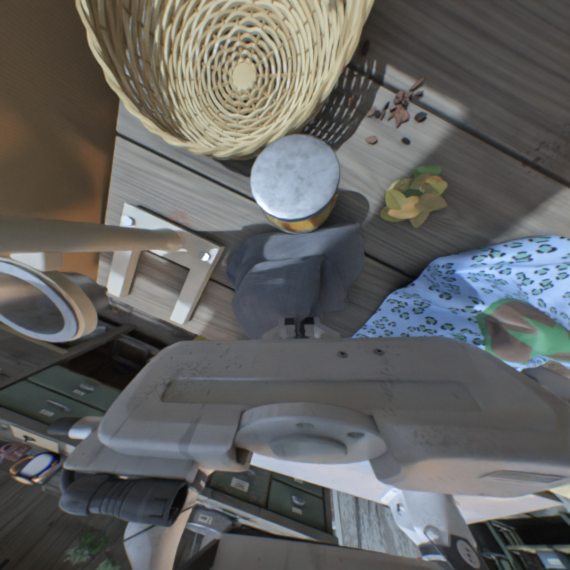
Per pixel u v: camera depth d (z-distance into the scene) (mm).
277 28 144
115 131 250
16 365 997
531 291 203
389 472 68
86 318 149
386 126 164
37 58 167
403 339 110
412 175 177
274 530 903
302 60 149
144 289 304
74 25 172
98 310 178
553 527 2013
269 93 162
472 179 171
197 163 203
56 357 1091
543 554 1805
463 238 194
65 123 207
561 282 197
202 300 295
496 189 171
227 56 156
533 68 136
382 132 166
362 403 75
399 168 176
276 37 145
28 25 154
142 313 1485
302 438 64
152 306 320
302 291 141
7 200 209
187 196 222
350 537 1617
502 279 200
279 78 156
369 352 101
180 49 157
